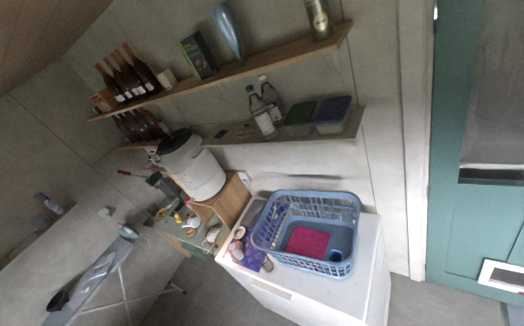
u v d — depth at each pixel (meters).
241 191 1.809
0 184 1.573
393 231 1.409
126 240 2.052
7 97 1.590
